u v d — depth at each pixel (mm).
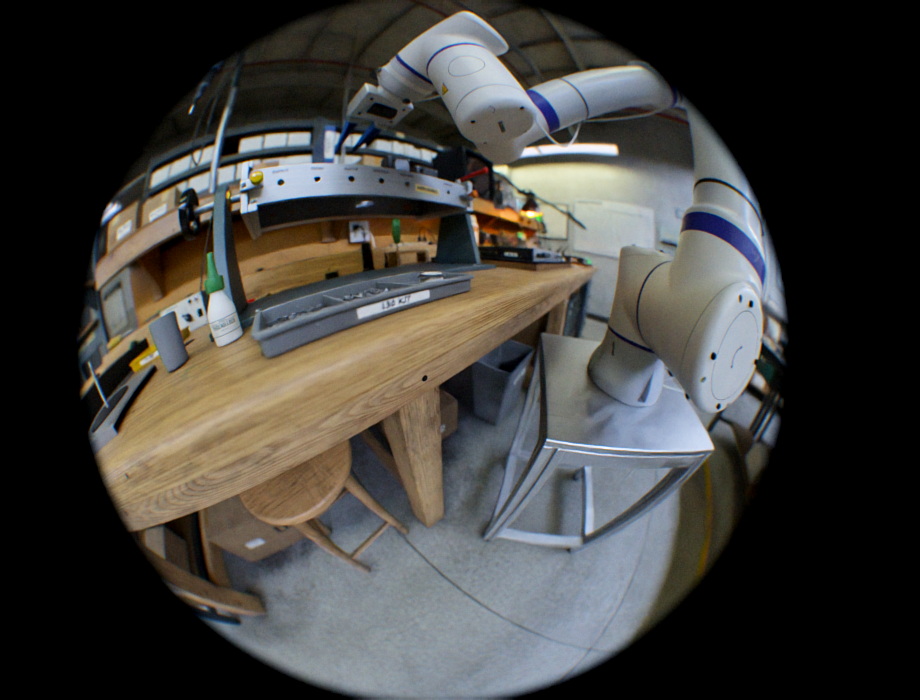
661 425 197
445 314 183
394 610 301
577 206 2221
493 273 443
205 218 291
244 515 346
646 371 241
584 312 1762
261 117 848
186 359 116
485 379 1038
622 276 258
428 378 269
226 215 170
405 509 721
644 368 242
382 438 1103
